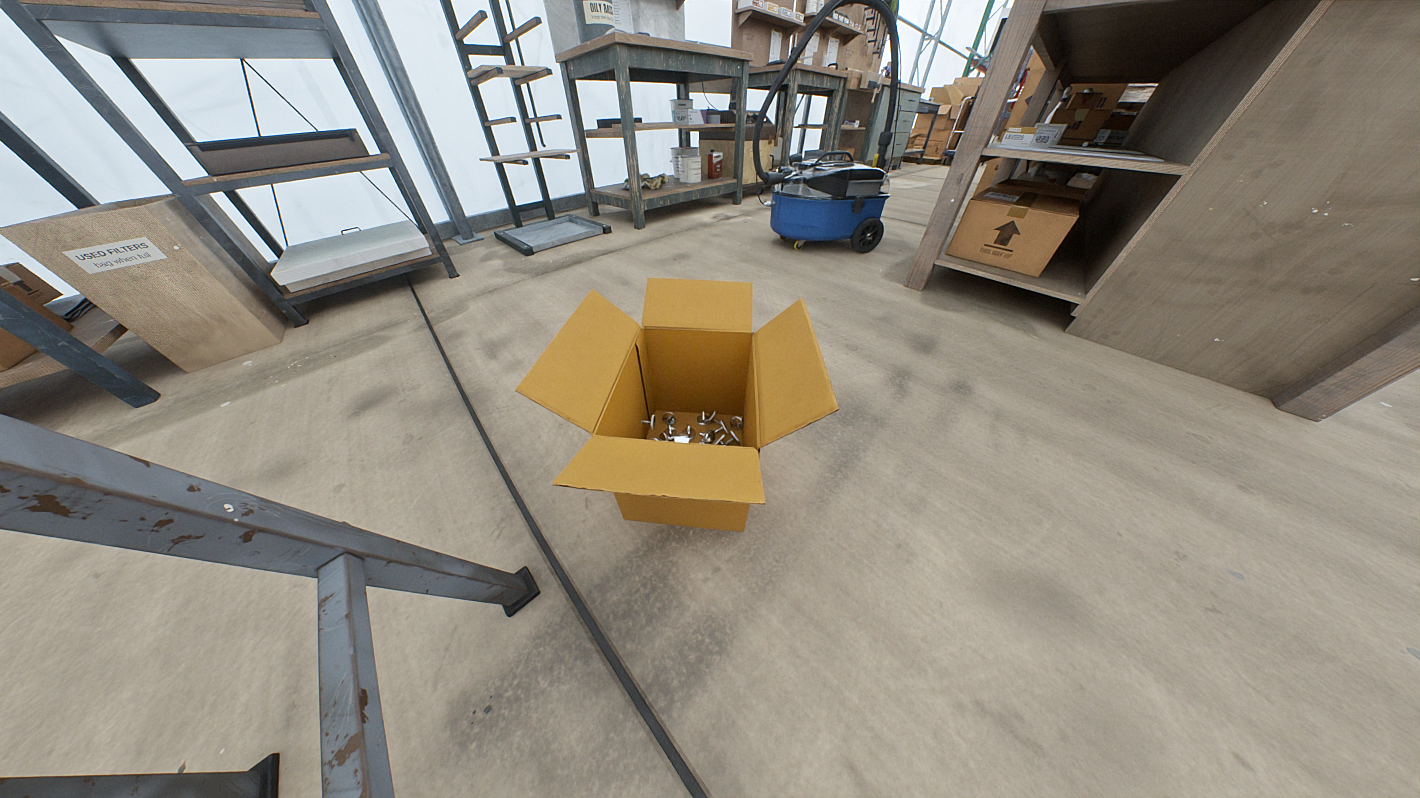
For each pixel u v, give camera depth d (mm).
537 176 1835
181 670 364
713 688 365
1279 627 366
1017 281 959
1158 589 413
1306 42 490
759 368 471
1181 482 540
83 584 438
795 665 380
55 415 755
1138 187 951
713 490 287
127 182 1095
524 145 2011
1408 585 388
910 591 437
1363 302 557
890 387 773
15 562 460
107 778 195
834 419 699
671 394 684
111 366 724
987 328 977
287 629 404
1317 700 312
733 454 352
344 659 173
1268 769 278
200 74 1102
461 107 1706
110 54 798
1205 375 766
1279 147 556
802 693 358
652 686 368
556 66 1910
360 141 1041
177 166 1160
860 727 333
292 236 1487
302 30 824
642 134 2520
